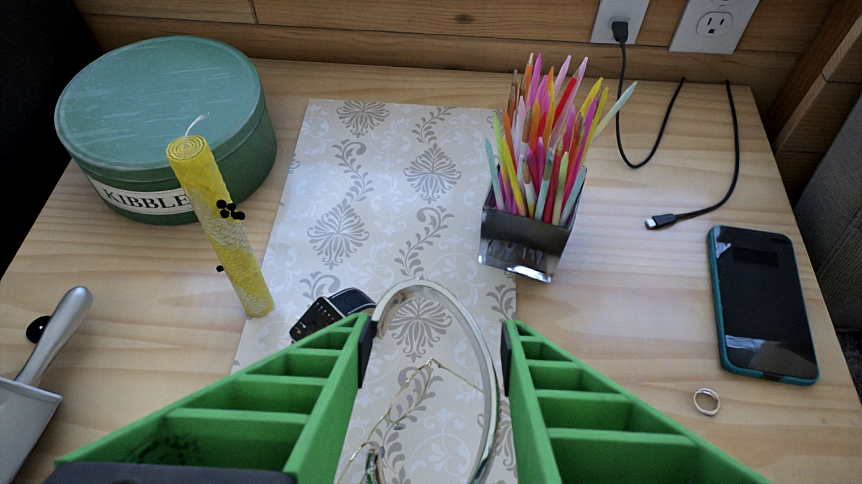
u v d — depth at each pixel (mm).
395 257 565
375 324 162
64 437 470
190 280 553
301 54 732
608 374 502
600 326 528
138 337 520
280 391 123
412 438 467
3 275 556
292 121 674
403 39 702
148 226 588
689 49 678
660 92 706
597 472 107
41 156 656
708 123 676
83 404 485
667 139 661
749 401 490
